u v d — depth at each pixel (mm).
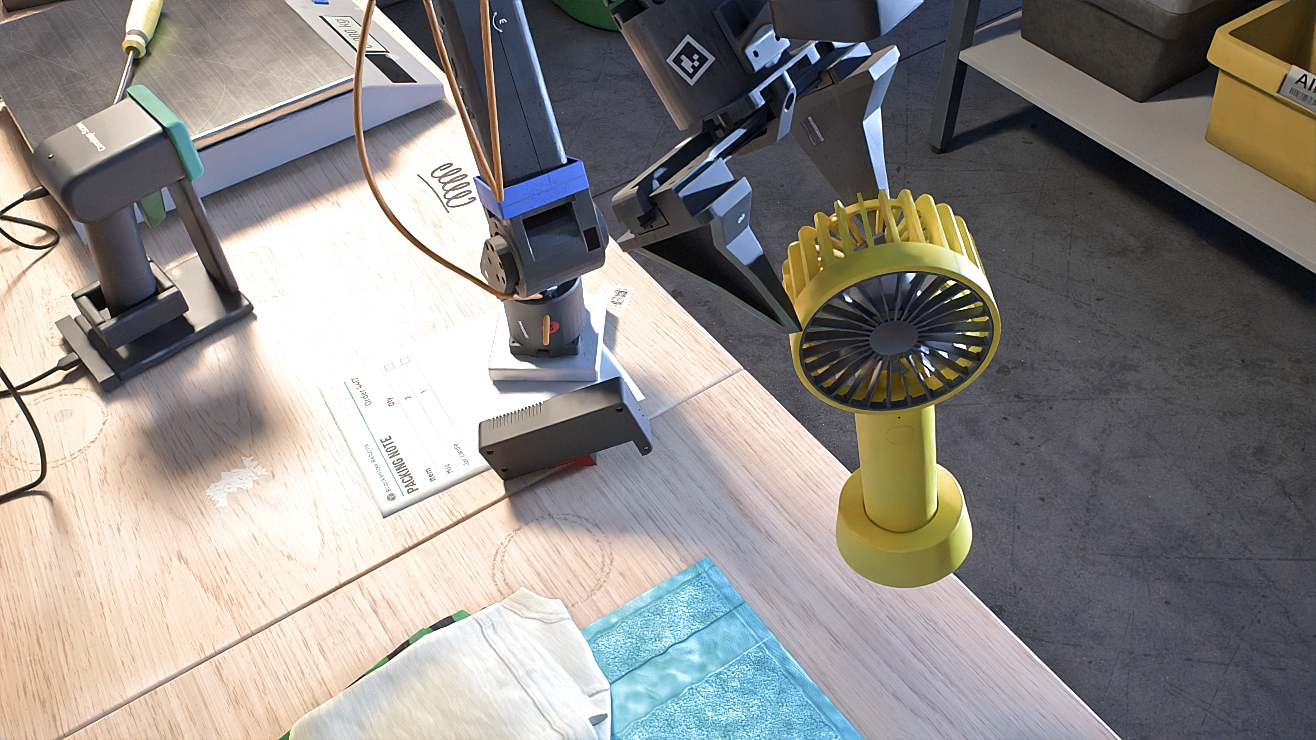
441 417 811
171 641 694
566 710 630
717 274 472
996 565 1742
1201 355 2030
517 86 693
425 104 1068
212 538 746
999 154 2462
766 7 414
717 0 433
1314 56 2015
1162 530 1776
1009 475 1861
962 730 636
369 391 830
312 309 896
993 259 2228
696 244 469
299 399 829
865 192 513
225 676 676
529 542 734
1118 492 1829
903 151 2483
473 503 758
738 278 470
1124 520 1791
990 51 2263
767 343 2091
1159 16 1948
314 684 670
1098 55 2139
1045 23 2213
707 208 414
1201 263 2198
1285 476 1839
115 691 672
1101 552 1752
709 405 811
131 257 823
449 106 1087
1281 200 1911
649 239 441
